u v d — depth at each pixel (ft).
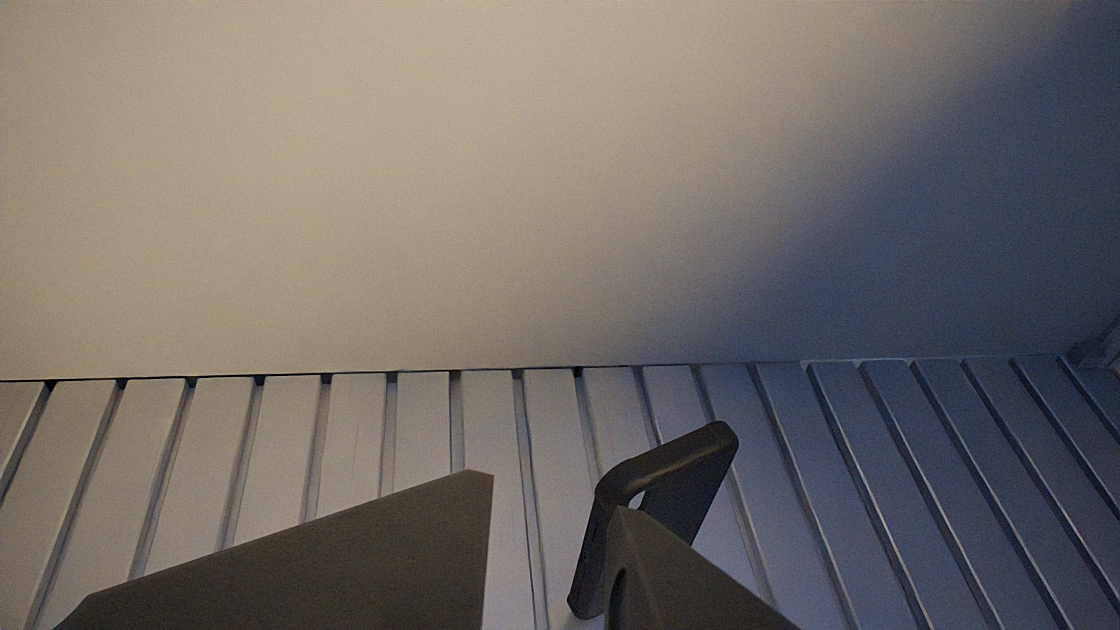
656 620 0.254
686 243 1.681
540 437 1.783
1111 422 2.010
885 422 1.977
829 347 2.023
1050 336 2.112
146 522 1.549
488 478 0.342
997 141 1.573
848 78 1.419
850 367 2.054
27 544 1.470
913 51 1.393
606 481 1.138
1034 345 2.134
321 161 1.414
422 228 1.560
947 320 2.000
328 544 0.244
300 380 1.830
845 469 1.807
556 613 1.485
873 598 1.575
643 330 1.880
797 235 1.704
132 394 1.750
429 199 1.508
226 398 1.770
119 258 1.521
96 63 1.225
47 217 1.429
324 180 1.445
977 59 1.421
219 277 1.590
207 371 1.798
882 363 2.078
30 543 1.472
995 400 2.021
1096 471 1.880
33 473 1.580
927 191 1.653
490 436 1.771
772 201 1.621
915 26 1.356
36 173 1.358
